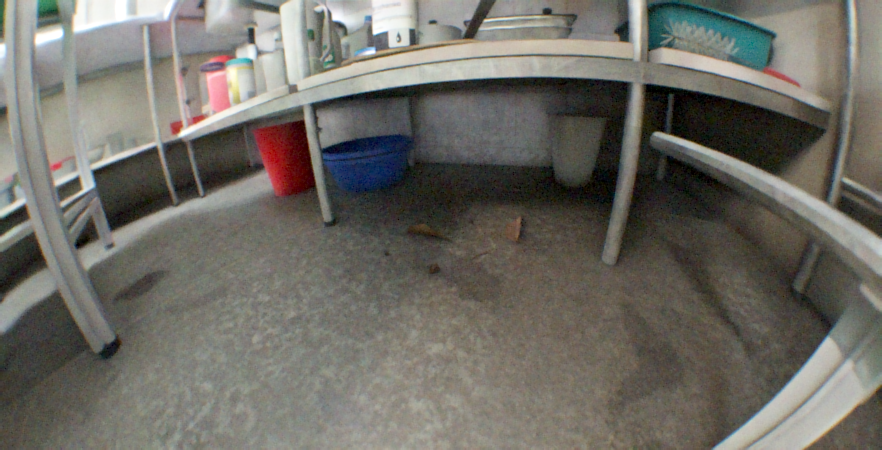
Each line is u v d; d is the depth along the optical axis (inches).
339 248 18.87
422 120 41.76
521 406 7.62
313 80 16.40
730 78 7.59
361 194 30.66
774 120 9.41
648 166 31.15
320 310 12.64
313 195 31.70
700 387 5.82
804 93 4.76
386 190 31.44
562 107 33.45
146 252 17.23
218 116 23.00
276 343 10.24
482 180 32.77
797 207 2.12
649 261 13.94
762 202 3.30
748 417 3.59
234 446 5.36
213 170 53.86
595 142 25.26
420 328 11.57
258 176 47.22
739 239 13.40
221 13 25.27
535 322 11.26
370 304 13.18
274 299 13.22
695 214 18.78
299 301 13.22
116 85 25.60
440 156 42.90
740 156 14.18
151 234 21.61
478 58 12.61
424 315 12.36
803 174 6.69
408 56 13.57
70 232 4.65
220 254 17.86
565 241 17.70
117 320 8.17
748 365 5.25
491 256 16.88
